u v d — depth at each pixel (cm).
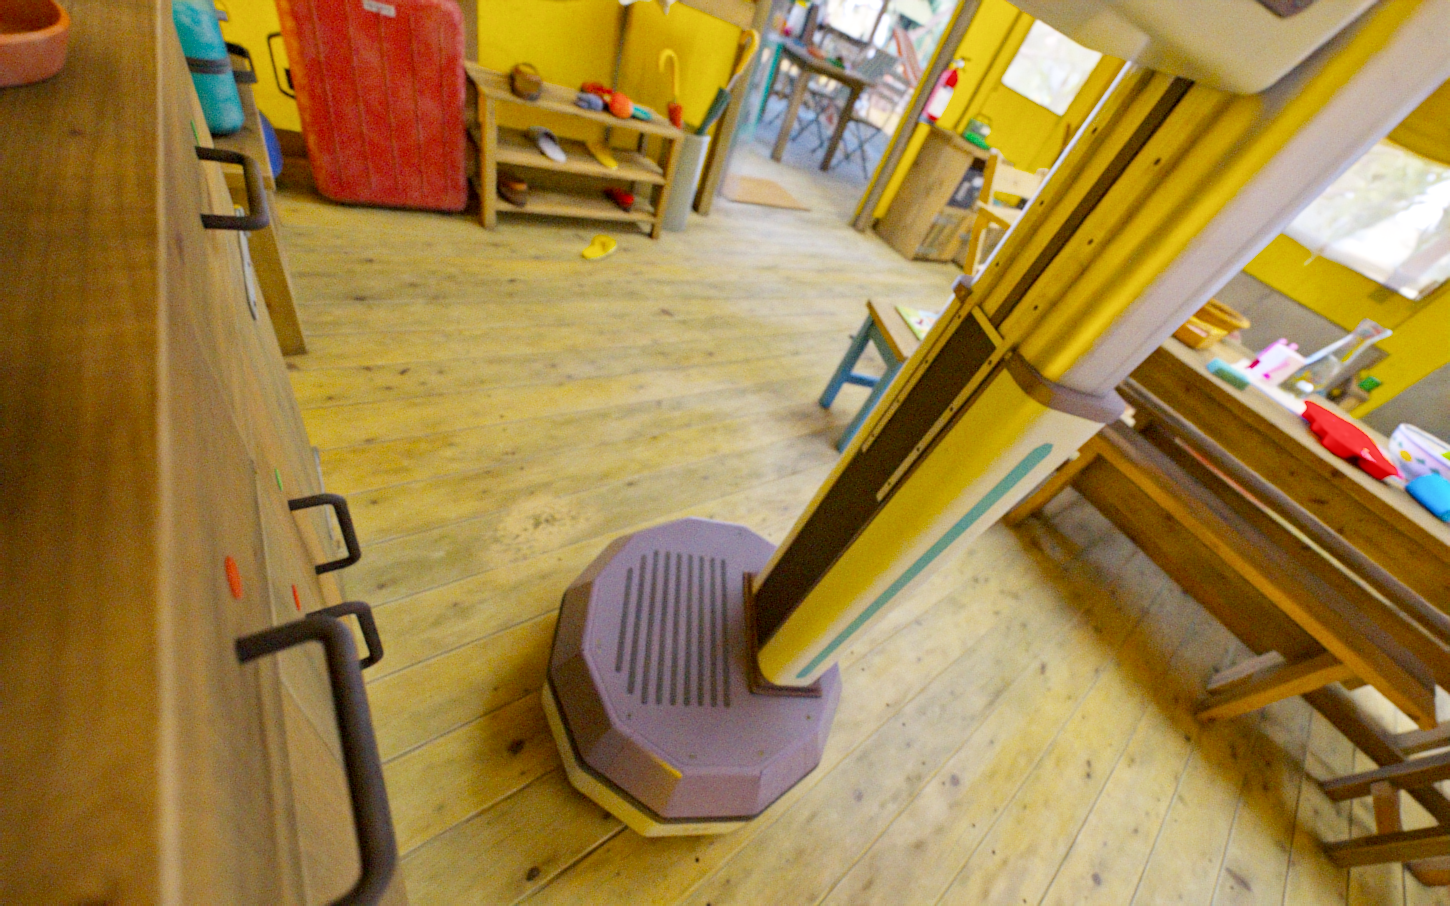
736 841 89.3
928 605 144.0
